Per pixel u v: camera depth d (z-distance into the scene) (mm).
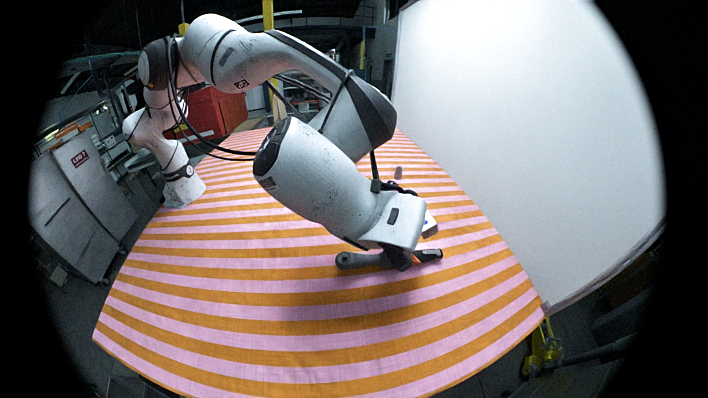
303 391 172
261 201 514
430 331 248
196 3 2896
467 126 515
